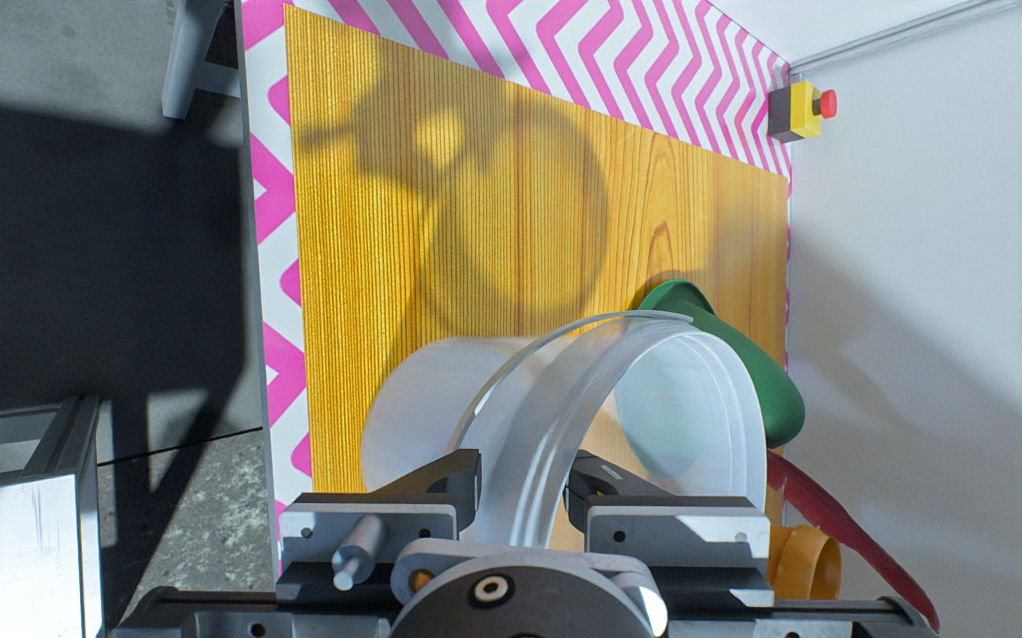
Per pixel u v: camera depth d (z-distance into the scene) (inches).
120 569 32.02
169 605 4.16
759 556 4.33
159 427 33.12
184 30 21.67
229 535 36.23
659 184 21.03
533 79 15.89
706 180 23.78
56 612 16.54
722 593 4.04
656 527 4.32
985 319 24.63
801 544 22.46
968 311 25.11
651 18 20.20
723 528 4.31
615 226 19.07
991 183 24.12
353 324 12.11
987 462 24.94
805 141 30.47
